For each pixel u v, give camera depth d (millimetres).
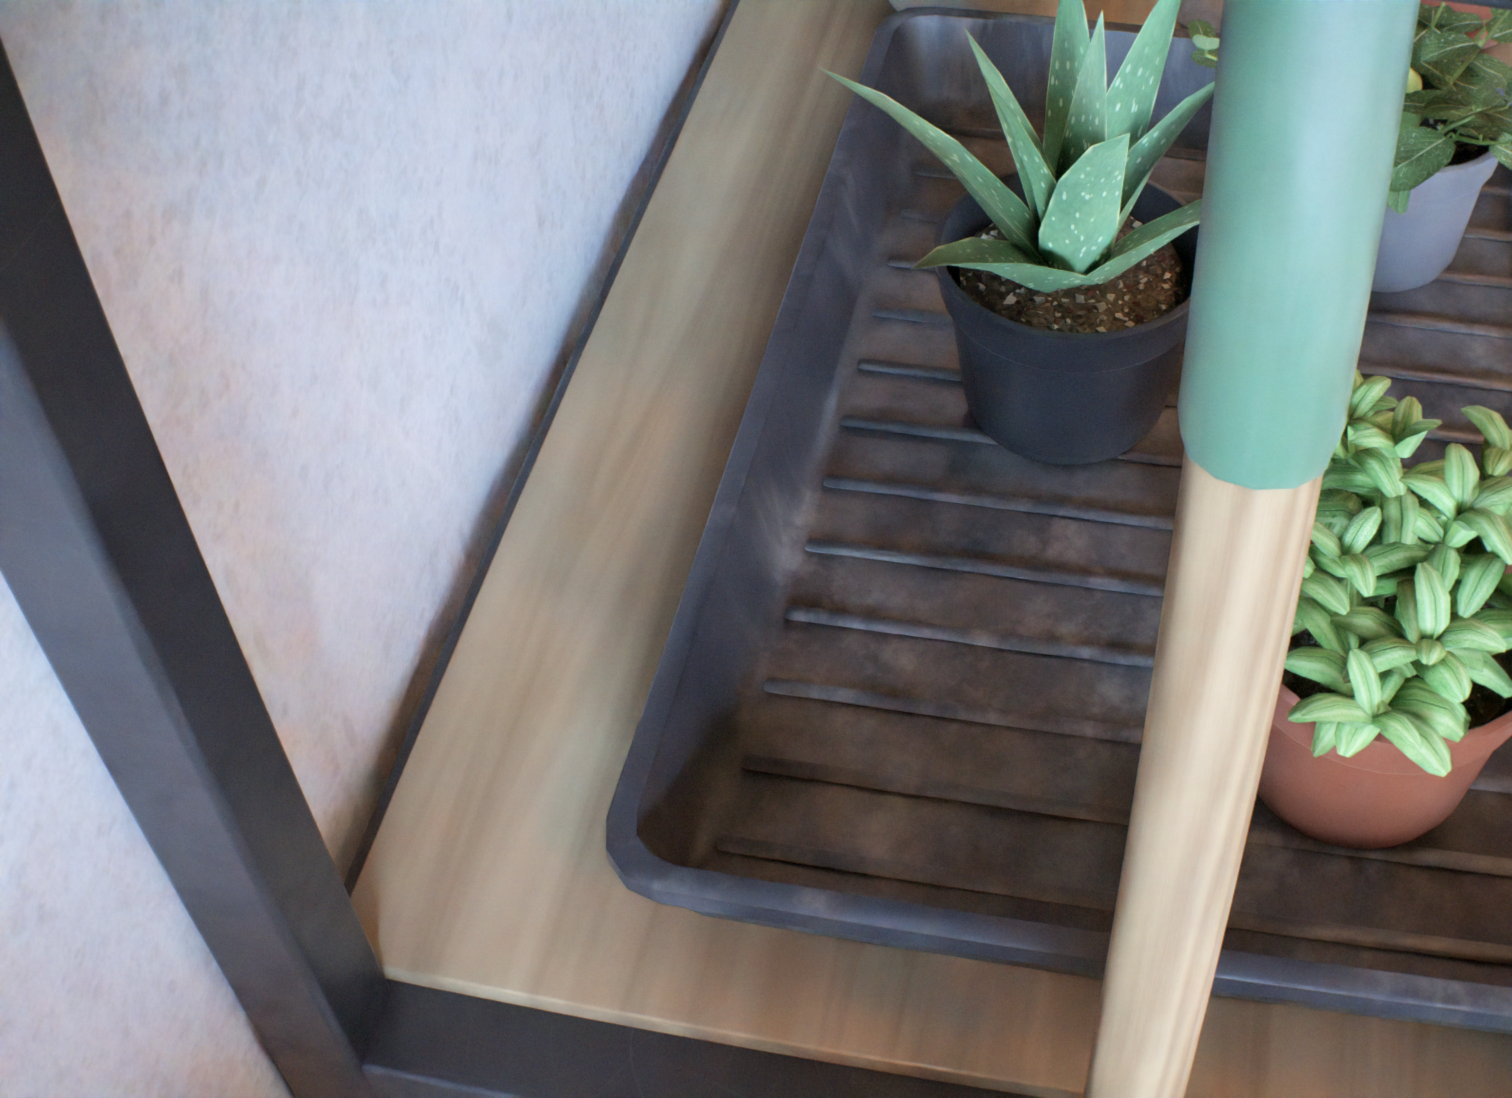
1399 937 510
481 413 666
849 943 529
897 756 568
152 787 420
